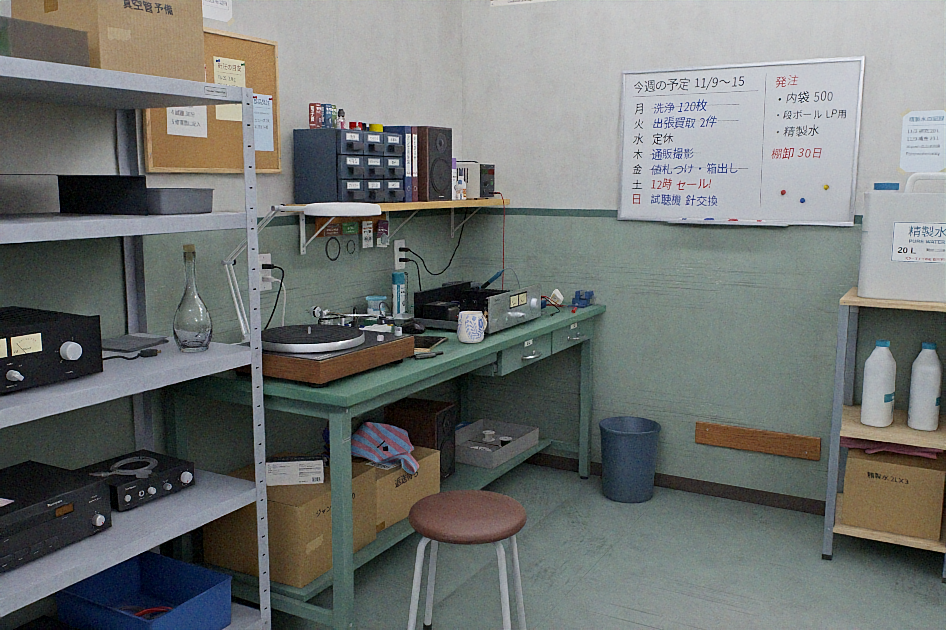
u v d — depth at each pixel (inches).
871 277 111.95
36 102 82.72
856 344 124.65
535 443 145.92
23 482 74.67
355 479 102.42
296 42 113.99
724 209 132.72
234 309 107.85
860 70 120.97
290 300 116.91
